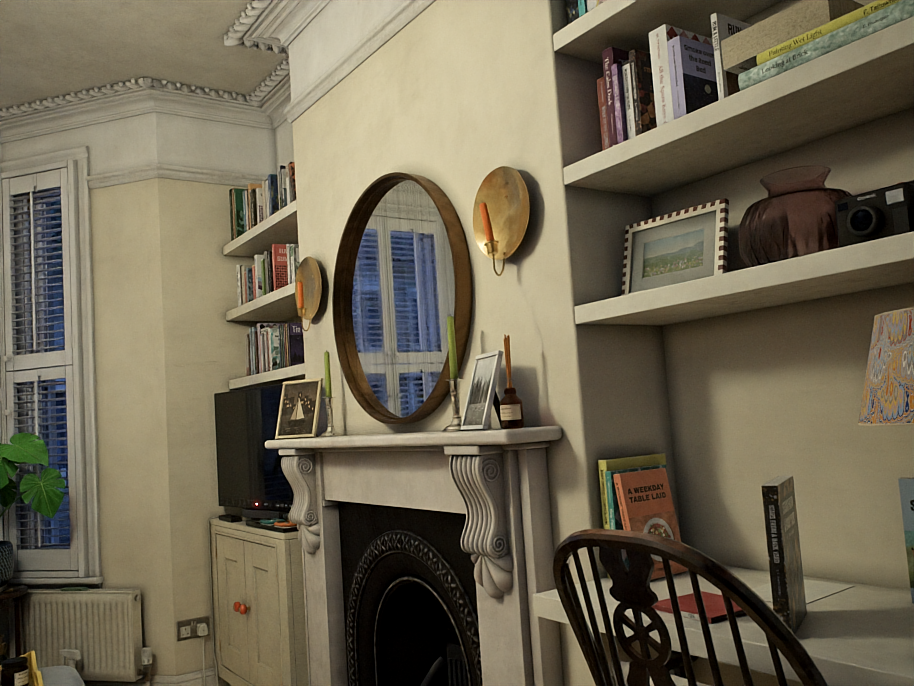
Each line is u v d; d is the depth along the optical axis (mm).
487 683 2074
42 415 3917
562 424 1961
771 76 1493
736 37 1564
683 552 1151
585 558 1898
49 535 3868
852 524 1679
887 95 1501
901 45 1296
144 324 3833
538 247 2029
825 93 1470
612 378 1975
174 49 3438
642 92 1852
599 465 1900
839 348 1700
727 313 1907
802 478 1772
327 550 2876
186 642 3709
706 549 1984
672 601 1188
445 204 2325
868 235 1393
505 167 2080
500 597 2024
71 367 3893
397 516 2572
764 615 1100
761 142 1727
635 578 1235
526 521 1972
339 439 2562
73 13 3097
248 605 3412
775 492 1333
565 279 1948
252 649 3377
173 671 3673
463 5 2290
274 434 3457
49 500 3594
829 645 1269
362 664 2774
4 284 4047
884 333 1324
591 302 1962
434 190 2361
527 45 2059
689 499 2025
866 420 1335
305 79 3176
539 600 1749
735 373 1911
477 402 2074
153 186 3866
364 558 2725
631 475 1871
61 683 2429
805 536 1767
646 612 1230
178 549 3733
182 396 3817
